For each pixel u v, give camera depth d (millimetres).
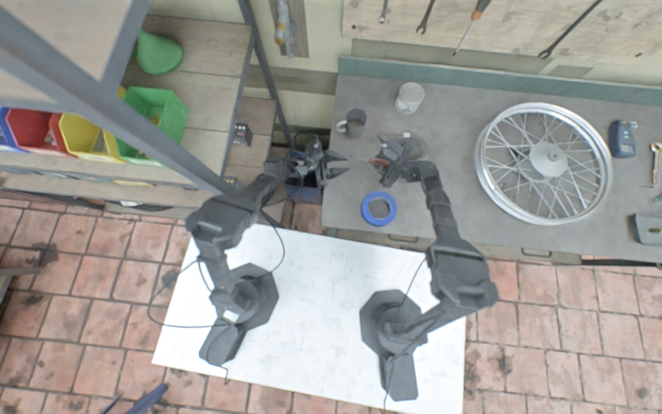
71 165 669
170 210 1557
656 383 1446
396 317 657
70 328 1473
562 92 913
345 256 775
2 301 1505
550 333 1504
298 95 1155
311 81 1055
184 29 788
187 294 741
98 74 320
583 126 826
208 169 598
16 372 1413
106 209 1553
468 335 1496
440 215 490
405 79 933
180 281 750
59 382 1405
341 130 856
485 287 369
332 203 818
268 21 804
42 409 1373
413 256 778
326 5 734
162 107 710
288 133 1459
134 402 1387
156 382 1411
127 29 347
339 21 779
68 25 339
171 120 642
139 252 1588
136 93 653
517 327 1512
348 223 803
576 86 879
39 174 1051
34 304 1503
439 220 477
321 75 1014
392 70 897
